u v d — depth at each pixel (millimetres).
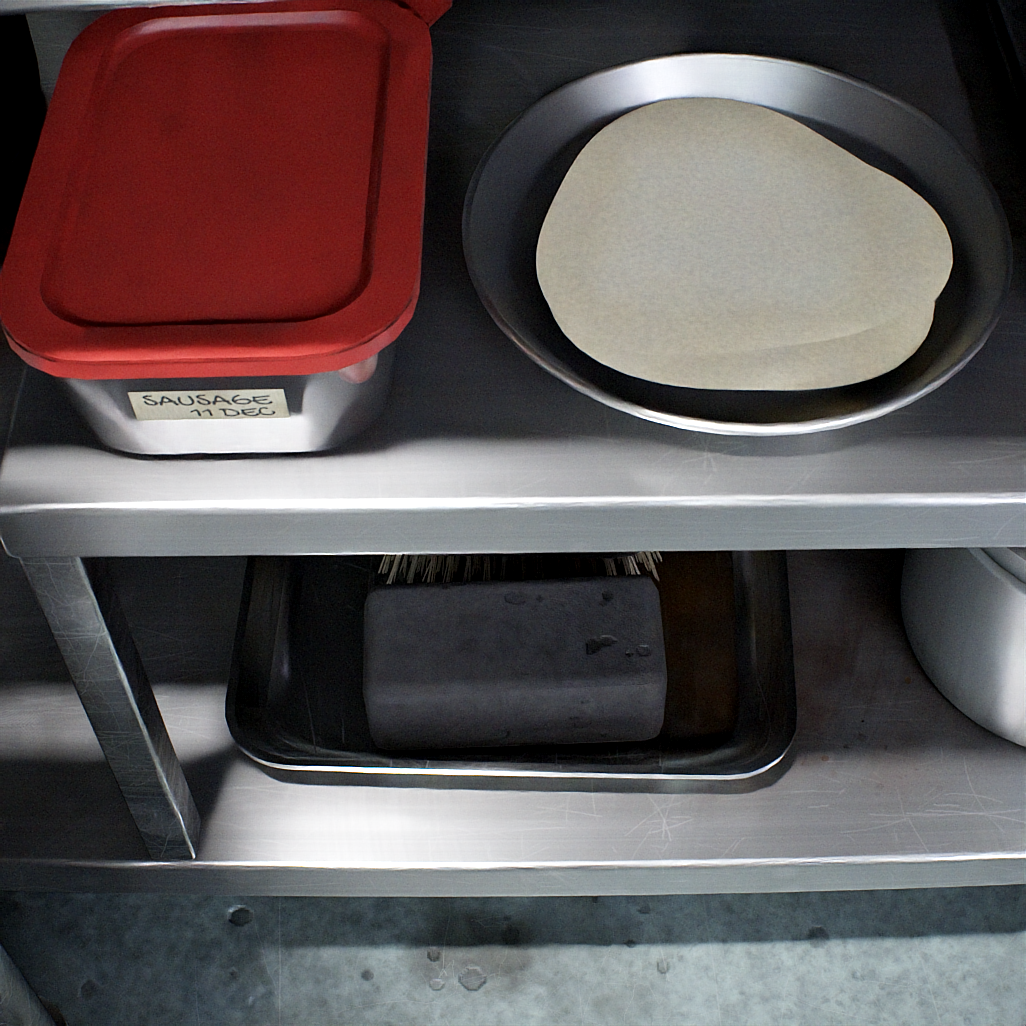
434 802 819
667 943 929
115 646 656
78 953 932
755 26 733
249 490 581
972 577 757
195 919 944
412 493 578
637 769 793
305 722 847
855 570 896
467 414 599
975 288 622
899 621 876
